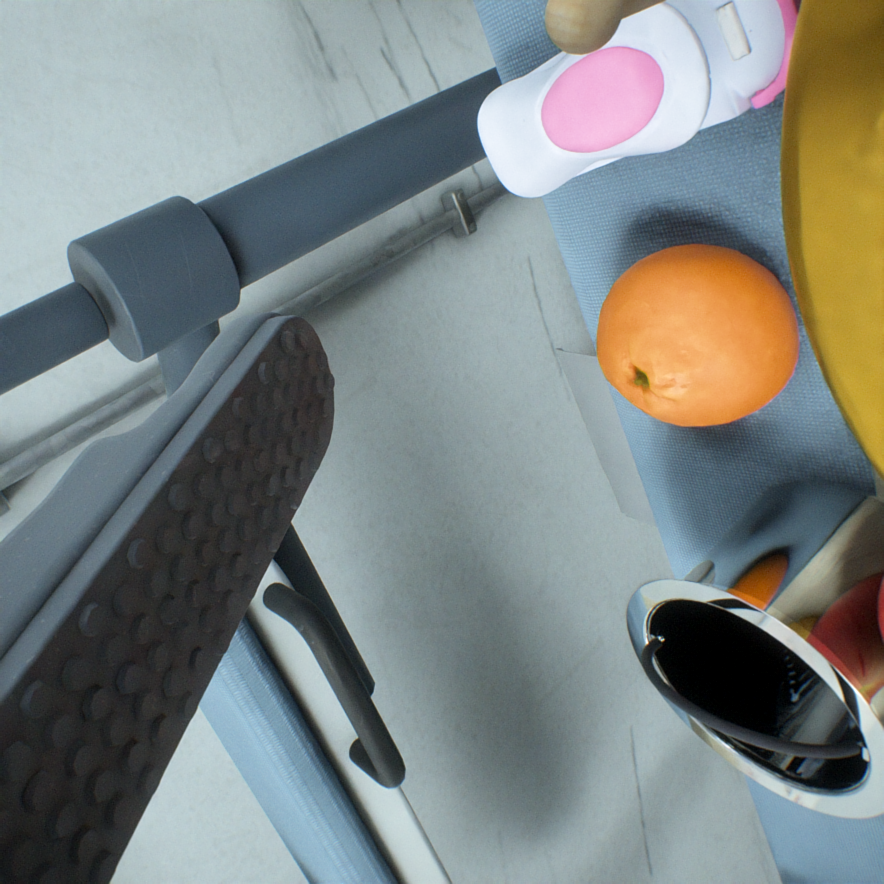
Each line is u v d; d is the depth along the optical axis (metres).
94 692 0.070
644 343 0.224
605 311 0.244
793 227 0.134
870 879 0.349
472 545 0.697
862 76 0.114
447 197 0.654
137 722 0.076
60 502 0.083
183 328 0.284
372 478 0.634
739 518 0.298
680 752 0.885
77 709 0.068
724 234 0.242
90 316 0.268
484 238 0.695
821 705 0.261
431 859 0.385
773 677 0.273
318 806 0.338
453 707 0.691
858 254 0.127
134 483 0.083
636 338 0.226
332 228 0.319
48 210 0.488
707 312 0.216
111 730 0.071
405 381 0.650
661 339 0.221
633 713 0.835
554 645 0.762
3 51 0.471
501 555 0.718
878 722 0.197
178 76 0.533
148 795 0.076
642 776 0.847
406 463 0.653
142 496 0.081
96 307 0.269
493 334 0.704
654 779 0.859
